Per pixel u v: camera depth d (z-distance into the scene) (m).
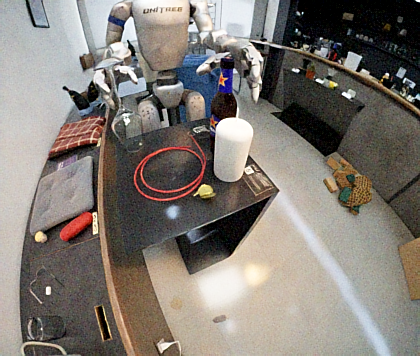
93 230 0.479
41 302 0.276
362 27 1.505
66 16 0.901
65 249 0.417
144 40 0.386
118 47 0.334
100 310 0.522
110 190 0.714
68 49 1.080
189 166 0.366
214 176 0.350
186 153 0.395
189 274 0.800
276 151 1.516
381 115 0.971
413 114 0.683
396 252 0.813
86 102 1.033
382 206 1.124
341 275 0.772
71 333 0.253
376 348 0.412
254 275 0.812
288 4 1.736
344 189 1.128
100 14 1.451
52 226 0.446
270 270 0.828
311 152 1.558
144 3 0.288
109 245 0.475
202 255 0.873
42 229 0.419
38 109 0.652
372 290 0.669
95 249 0.438
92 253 0.427
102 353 0.241
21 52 0.403
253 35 2.963
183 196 0.313
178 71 1.242
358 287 0.703
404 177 0.917
